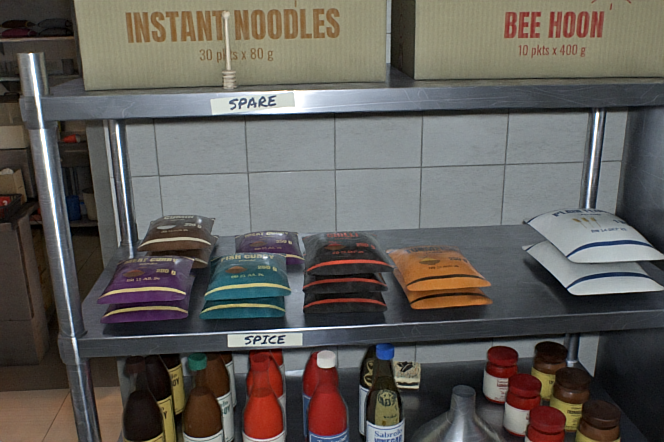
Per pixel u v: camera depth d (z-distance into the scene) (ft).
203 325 3.484
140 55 3.150
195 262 4.200
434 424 4.182
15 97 11.946
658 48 3.350
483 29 3.303
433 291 3.651
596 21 3.304
